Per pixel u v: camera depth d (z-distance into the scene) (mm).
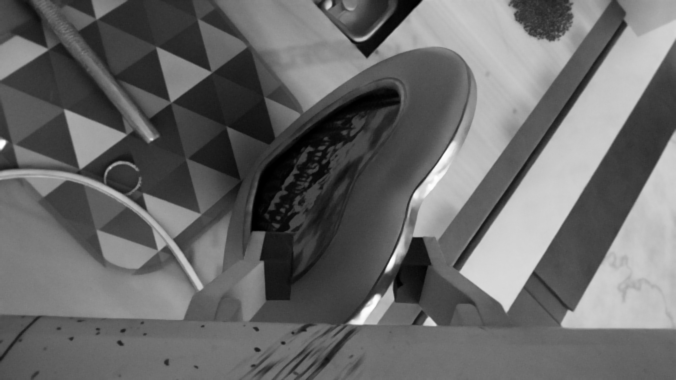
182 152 244
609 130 422
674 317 1259
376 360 83
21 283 215
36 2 216
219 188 249
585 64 381
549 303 416
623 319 1187
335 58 285
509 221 371
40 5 216
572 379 82
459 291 114
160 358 81
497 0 337
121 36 238
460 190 309
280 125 265
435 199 302
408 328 92
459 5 324
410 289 130
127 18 240
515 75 336
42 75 224
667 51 471
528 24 343
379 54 297
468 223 324
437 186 303
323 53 282
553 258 414
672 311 1259
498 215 344
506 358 85
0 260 213
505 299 362
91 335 84
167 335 86
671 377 83
